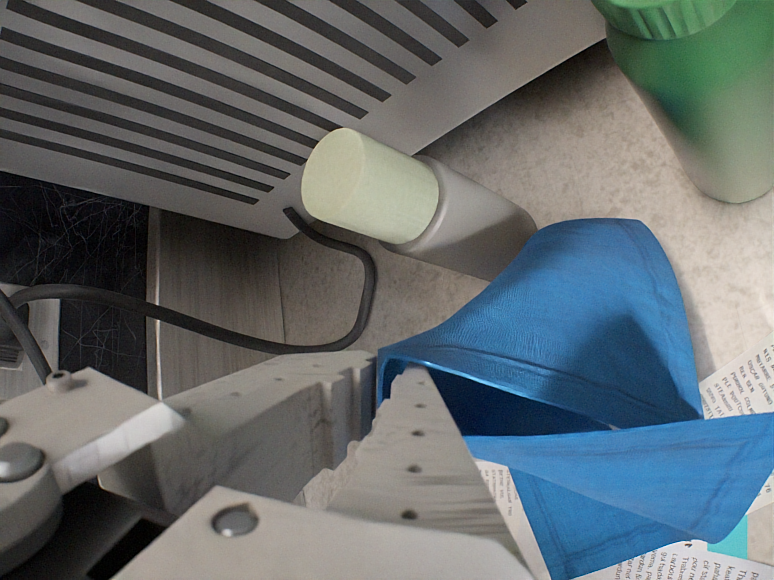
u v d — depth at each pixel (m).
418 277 0.290
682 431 0.080
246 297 0.355
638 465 0.094
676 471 0.093
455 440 0.071
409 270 0.295
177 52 0.176
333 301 0.338
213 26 0.168
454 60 0.207
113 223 0.319
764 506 0.149
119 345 0.296
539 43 0.200
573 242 0.163
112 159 0.226
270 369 0.094
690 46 0.097
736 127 0.118
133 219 0.332
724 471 0.090
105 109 0.194
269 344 0.261
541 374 0.105
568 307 0.126
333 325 0.334
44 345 0.253
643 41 0.105
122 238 0.321
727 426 0.077
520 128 0.255
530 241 0.186
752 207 0.169
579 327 0.122
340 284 0.335
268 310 0.366
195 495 0.062
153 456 0.055
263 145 0.242
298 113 0.225
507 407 0.156
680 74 0.104
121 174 0.239
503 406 0.155
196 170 0.250
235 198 0.282
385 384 0.111
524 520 0.219
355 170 0.162
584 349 0.116
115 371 0.288
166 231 0.325
